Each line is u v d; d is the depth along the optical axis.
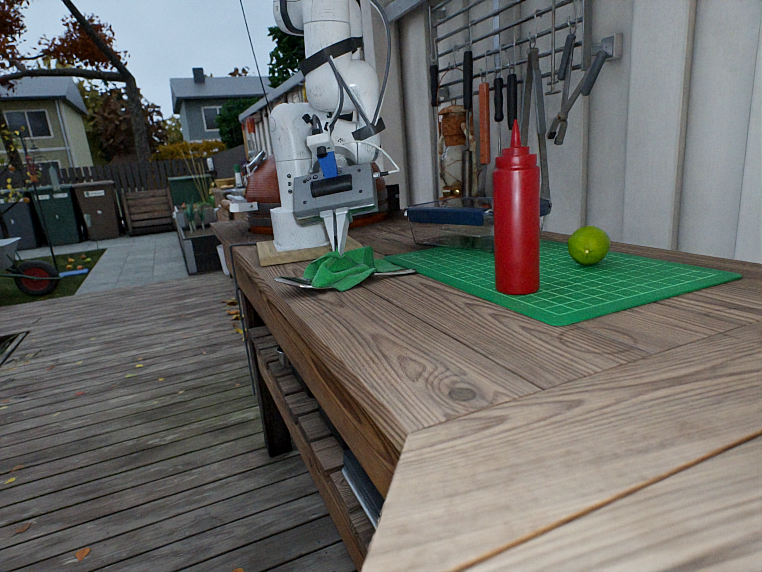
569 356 0.436
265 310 1.076
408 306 0.616
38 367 3.011
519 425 0.337
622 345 0.449
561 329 0.499
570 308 0.547
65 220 8.552
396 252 0.953
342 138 0.844
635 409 0.345
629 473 0.281
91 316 4.021
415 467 0.303
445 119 1.461
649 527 0.242
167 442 2.049
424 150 1.807
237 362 2.813
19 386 2.758
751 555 0.222
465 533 0.248
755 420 0.321
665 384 0.375
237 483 1.743
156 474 1.839
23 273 4.853
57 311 4.267
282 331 0.921
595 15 1.067
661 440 0.308
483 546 0.239
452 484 0.285
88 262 6.744
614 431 0.322
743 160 0.850
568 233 1.223
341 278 0.731
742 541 0.230
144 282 5.107
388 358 0.466
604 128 1.097
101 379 2.749
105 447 2.055
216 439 2.037
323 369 0.670
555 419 0.341
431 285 0.702
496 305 0.590
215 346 3.096
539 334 0.491
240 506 1.625
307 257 0.950
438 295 0.651
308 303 0.667
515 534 0.245
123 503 1.694
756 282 0.590
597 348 0.448
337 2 0.783
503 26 1.236
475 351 0.470
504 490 0.276
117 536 1.542
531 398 0.371
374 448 0.520
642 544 0.233
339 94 0.776
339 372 0.484
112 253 7.224
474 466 0.299
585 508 0.258
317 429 1.048
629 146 1.023
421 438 0.332
